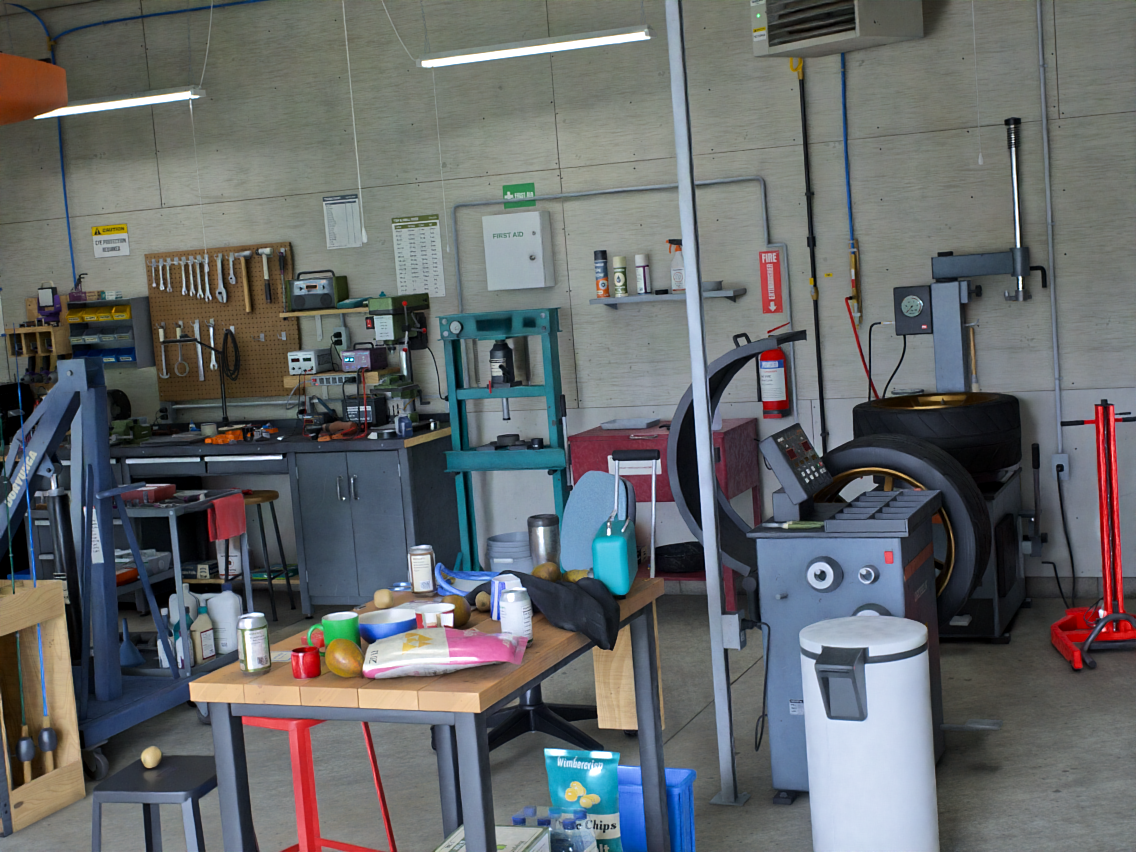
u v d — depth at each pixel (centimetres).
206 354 949.1
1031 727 591.5
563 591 387.9
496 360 833.9
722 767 536.9
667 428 794.1
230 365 943.7
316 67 901.4
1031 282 770.5
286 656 371.6
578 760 418.8
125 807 582.7
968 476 583.3
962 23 768.0
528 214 849.6
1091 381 765.7
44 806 579.1
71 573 653.3
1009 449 709.4
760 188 814.6
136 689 665.9
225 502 709.1
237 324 938.5
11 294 1000.8
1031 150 763.3
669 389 845.8
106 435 643.0
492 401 885.4
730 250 824.4
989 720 554.5
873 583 516.2
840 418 813.3
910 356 796.4
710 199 825.1
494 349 834.8
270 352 932.3
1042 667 667.5
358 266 906.6
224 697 352.6
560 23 844.0
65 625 591.8
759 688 669.6
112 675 651.9
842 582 522.1
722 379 628.0
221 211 936.2
